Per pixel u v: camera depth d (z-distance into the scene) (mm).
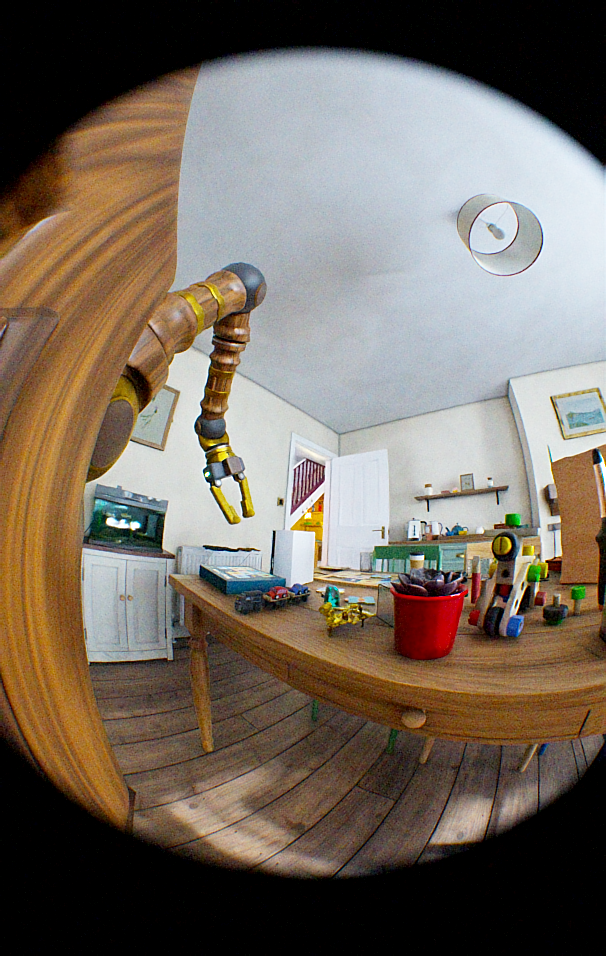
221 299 251
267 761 410
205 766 321
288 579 703
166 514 1528
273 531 784
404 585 303
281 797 243
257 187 651
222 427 498
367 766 384
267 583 612
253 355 1998
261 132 353
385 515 2654
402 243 929
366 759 422
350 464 3146
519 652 177
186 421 1761
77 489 61
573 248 467
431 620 241
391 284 1225
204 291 228
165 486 1557
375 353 1897
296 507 4344
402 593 291
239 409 2213
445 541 1873
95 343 55
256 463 2292
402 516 2661
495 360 1680
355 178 598
